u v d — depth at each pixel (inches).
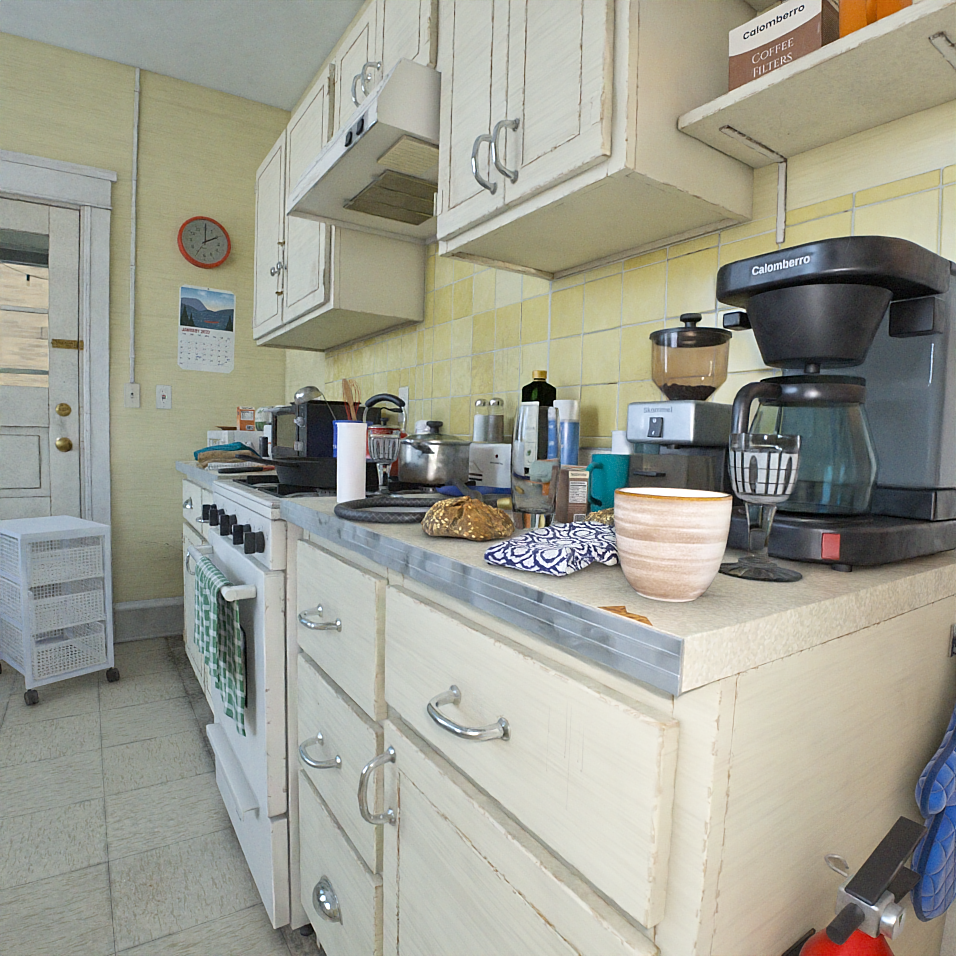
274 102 118.42
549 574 20.10
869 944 16.28
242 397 121.56
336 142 50.94
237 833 54.87
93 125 103.03
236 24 94.46
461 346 66.91
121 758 71.47
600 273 48.77
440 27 46.68
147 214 109.23
